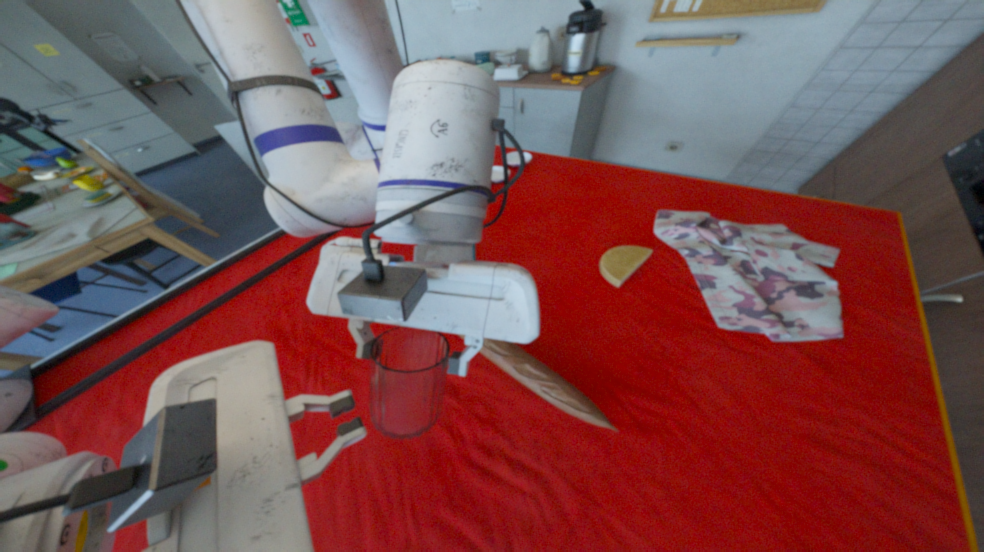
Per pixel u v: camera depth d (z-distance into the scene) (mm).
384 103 669
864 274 555
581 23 1404
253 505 165
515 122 1880
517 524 362
